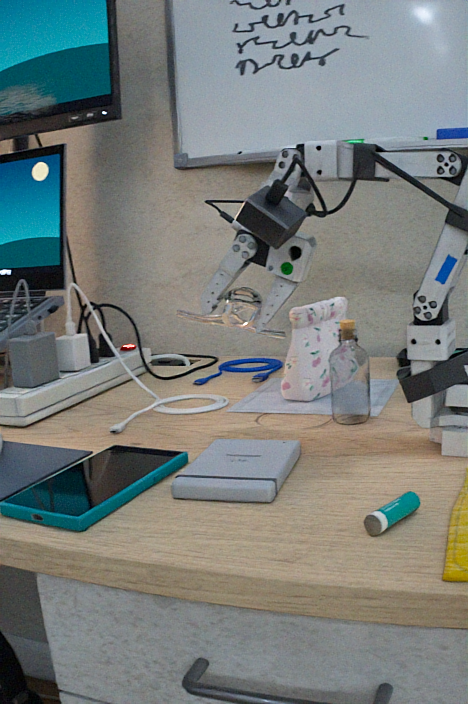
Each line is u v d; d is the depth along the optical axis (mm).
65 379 835
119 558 440
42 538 471
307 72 1007
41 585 507
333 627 422
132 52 1117
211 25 1047
